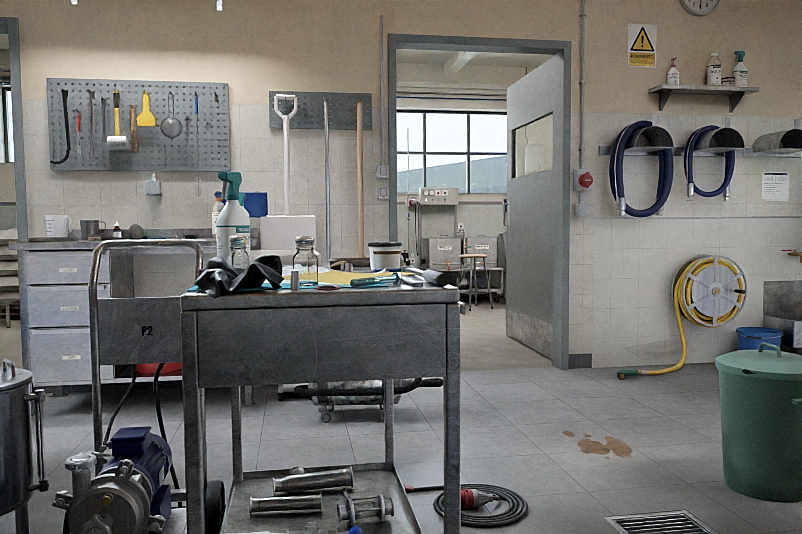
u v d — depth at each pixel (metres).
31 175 3.730
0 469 1.683
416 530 1.729
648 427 3.102
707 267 4.287
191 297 1.171
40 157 3.732
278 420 3.258
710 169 4.444
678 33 4.343
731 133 4.238
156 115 3.805
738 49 4.423
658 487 2.398
